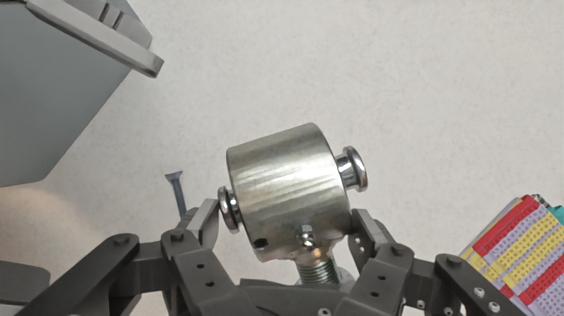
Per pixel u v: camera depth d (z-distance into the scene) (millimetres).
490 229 425
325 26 445
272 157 145
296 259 162
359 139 437
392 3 449
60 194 424
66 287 86
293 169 141
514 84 446
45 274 116
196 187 428
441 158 438
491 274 418
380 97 441
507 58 448
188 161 430
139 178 427
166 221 425
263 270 424
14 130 310
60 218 422
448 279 106
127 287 111
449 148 439
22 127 317
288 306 87
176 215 426
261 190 139
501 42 449
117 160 428
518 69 448
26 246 419
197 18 442
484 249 420
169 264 102
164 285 116
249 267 424
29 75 280
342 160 165
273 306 86
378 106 440
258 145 154
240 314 71
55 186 424
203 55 439
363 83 442
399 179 435
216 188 429
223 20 442
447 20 449
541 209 418
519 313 89
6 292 99
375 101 440
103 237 422
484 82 445
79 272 93
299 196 139
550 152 442
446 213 434
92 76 364
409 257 115
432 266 119
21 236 420
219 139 433
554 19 453
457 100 443
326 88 440
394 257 114
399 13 448
